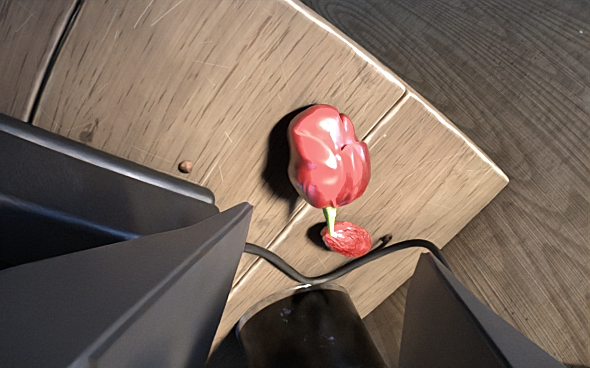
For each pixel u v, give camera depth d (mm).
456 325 71
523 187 315
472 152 269
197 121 169
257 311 283
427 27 435
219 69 156
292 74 173
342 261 294
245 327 286
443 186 282
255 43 155
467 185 294
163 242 60
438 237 329
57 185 119
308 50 168
